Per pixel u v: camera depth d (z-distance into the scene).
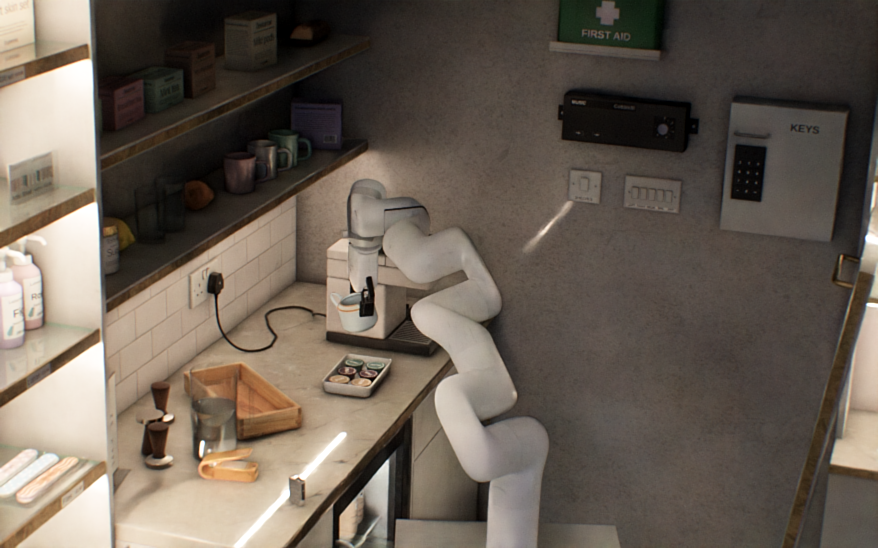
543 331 4.268
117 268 3.089
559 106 4.059
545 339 4.273
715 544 4.301
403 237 3.034
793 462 4.159
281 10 4.124
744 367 4.122
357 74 4.209
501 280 4.261
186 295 3.766
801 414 4.112
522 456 2.801
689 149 3.991
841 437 3.864
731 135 3.860
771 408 4.133
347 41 4.048
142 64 3.435
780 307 4.043
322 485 3.213
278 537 2.996
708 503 4.270
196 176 3.766
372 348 3.955
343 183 4.319
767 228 3.903
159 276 3.134
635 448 4.288
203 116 3.231
